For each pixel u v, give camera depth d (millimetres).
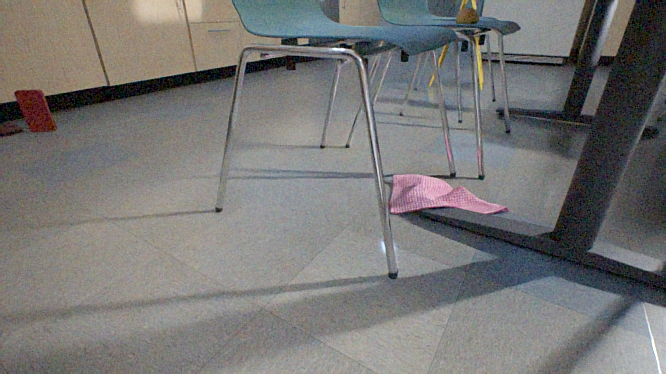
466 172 1147
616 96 579
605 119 601
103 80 1940
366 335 577
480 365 527
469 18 1062
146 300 648
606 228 853
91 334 581
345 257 758
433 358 538
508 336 574
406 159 1248
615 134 595
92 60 1871
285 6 898
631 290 665
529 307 629
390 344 561
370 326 593
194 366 528
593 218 668
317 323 599
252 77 2768
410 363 531
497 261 743
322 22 996
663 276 647
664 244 794
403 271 717
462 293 660
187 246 796
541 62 3252
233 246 795
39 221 893
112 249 787
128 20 1974
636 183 1070
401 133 1509
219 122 1669
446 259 750
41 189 1053
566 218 702
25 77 1649
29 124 1529
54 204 971
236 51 2673
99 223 883
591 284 680
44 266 736
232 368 525
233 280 695
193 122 1671
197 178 1116
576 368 522
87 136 1493
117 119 1723
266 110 1863
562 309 624
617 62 573
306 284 684
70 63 1789
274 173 1147
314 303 640
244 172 1155
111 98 2079
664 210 927
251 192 1029
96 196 1011
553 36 3102
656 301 640
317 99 2084
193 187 1060
